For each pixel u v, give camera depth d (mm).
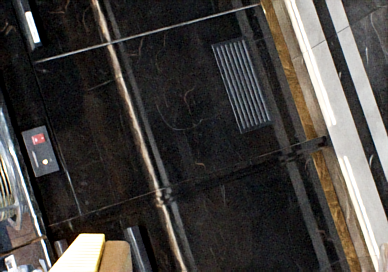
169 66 2546
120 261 70
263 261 2543
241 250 2527
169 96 2532
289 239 2579
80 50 2484
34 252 2420
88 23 2489
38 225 2329
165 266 2448
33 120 2397
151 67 2528
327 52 2536
